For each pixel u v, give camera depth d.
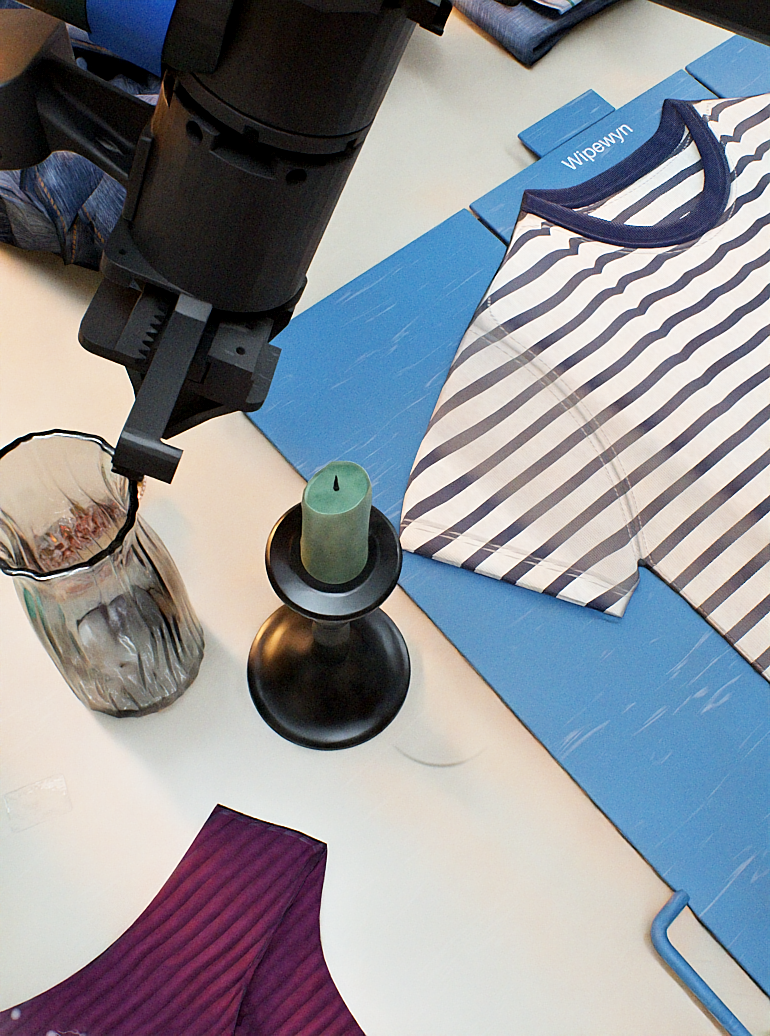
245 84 0.248
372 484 0.630
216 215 0.278
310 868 0.533
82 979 0.499
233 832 0.537
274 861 0.531
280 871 0.528
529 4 0.796
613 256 0.712
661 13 0.842
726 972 0.532
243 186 0.270
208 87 0.253
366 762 0.568
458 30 0.819
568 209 0.726
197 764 0.562
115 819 0.547
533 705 0.577
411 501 0.623
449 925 0.534
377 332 0.679
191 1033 0.493
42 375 0.661
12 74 0.268
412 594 0.601
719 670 0.592
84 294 0.690
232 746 0.567
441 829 0.555
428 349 0.675
